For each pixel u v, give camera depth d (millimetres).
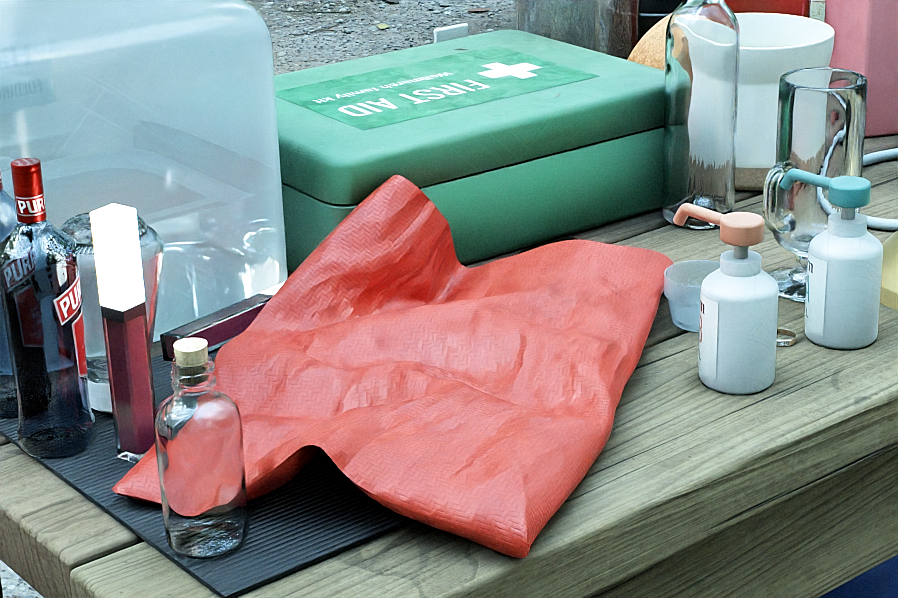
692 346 1023
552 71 1247
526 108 1162
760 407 945
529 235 1176
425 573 795
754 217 942
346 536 822
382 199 1070
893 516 1027
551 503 823
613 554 843
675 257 1158
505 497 804
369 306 1065
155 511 849
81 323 894
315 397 943
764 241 1181
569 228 1196
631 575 859
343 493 861
